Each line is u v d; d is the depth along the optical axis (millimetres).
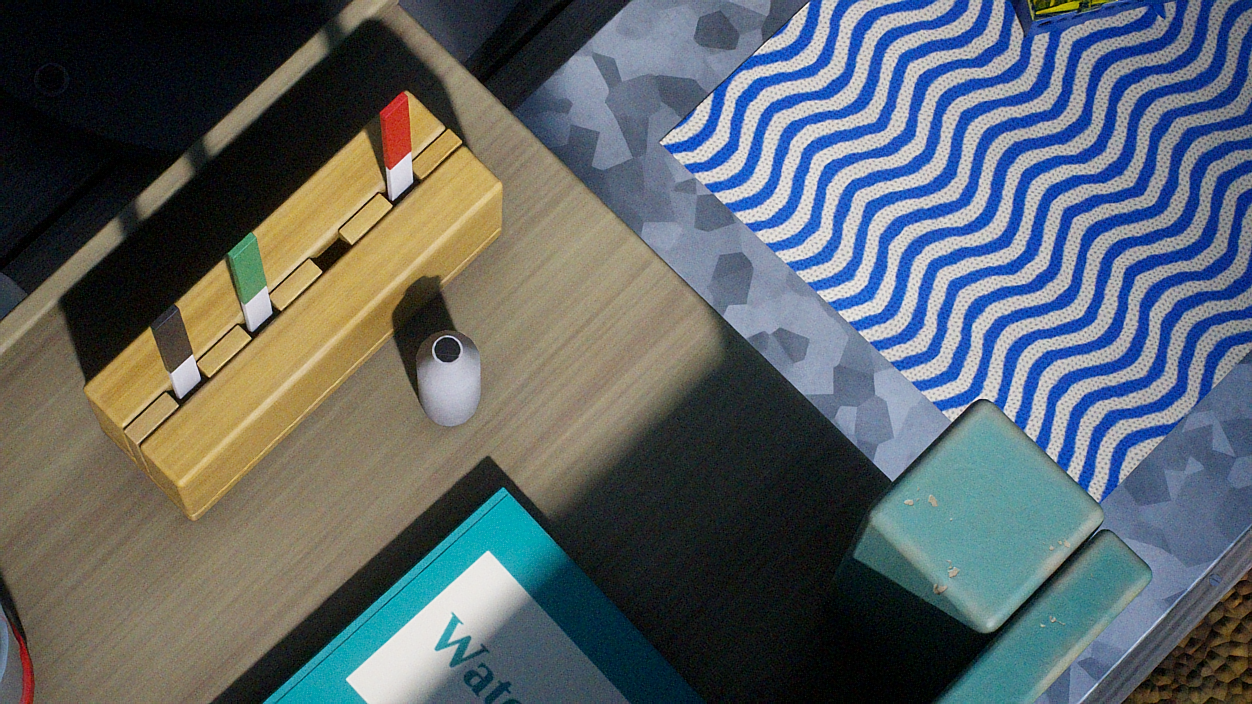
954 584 822
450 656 923
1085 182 1575
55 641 934
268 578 940
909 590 848
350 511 945
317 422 952
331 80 979
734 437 954
